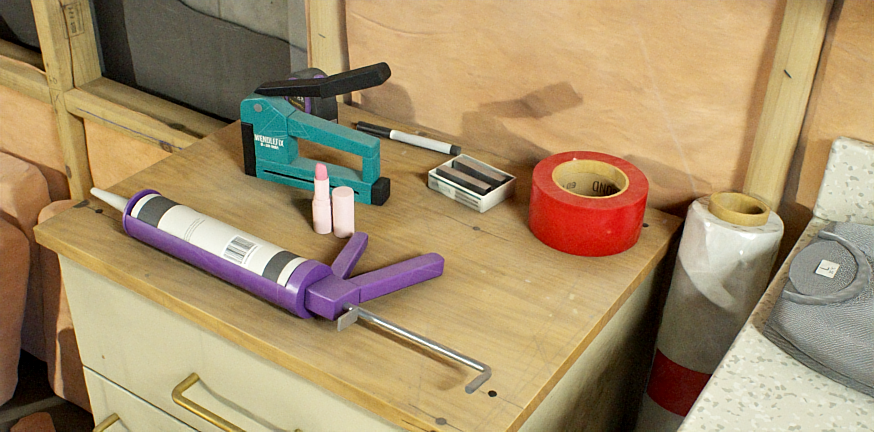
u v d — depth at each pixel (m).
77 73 1.729
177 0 1.612
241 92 1.630
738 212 1.055
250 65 1.586
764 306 0.881
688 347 1.050
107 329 1.070
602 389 1.076
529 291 0.971
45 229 1.033
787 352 0.826
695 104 1.054
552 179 1.039
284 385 0.927
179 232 0.964
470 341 0.903
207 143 1.204
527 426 0.892
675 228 1.078
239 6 1.547
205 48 1.626
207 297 0.945
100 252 1.001
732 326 1.030
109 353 1.092
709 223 1.000
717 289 1.013
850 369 0.781
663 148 1.096
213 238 0.947
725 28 1.001
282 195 1.107
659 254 1.048
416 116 1.283
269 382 0.939
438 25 1.201
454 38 1.201
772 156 1.032
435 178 1.118
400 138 1.217
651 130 1.094
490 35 1.170
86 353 1.123
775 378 0.799
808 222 1.061
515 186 1.123
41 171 1.908
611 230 1.009
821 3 0.935
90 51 1.738
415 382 0.854
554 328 0.923
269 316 0.923
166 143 1.611
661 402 1.090
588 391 1.030
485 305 0.949
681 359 1.059
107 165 1.754
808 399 0.780
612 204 1.001
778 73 0.989
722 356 1.045
